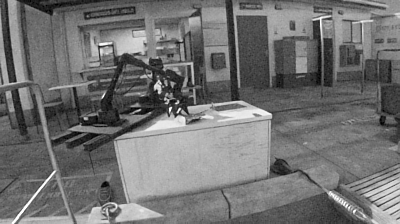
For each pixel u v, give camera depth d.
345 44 6.521
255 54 5.976
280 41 5.697
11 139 3.091
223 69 5.885
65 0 4.022
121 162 1.266
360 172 1.541
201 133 1.327
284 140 2.381
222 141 1.366
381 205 1.133
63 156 2.348
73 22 4.867
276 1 5.767
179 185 1.373
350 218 1.273
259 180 1.488
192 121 1.378
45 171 1.975
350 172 1.568
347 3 5.614
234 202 1.238
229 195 1.309
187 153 1.337
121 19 5.101
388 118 2.698
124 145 1.249
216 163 1.391
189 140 1.322
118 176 1.865
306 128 2.684
